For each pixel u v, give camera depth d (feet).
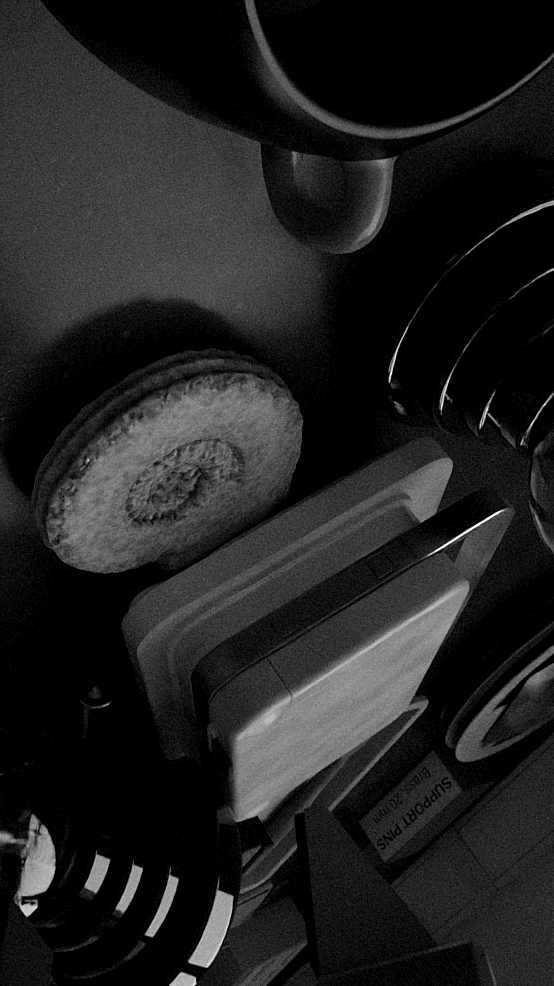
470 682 2.041
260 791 1.261
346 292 0.952
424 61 0.589
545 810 2.482
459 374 0.946
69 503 0.846
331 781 2.107
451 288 0.923
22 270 0.725
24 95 0.627
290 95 0.471
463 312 0.914
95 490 0.851
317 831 0.511
